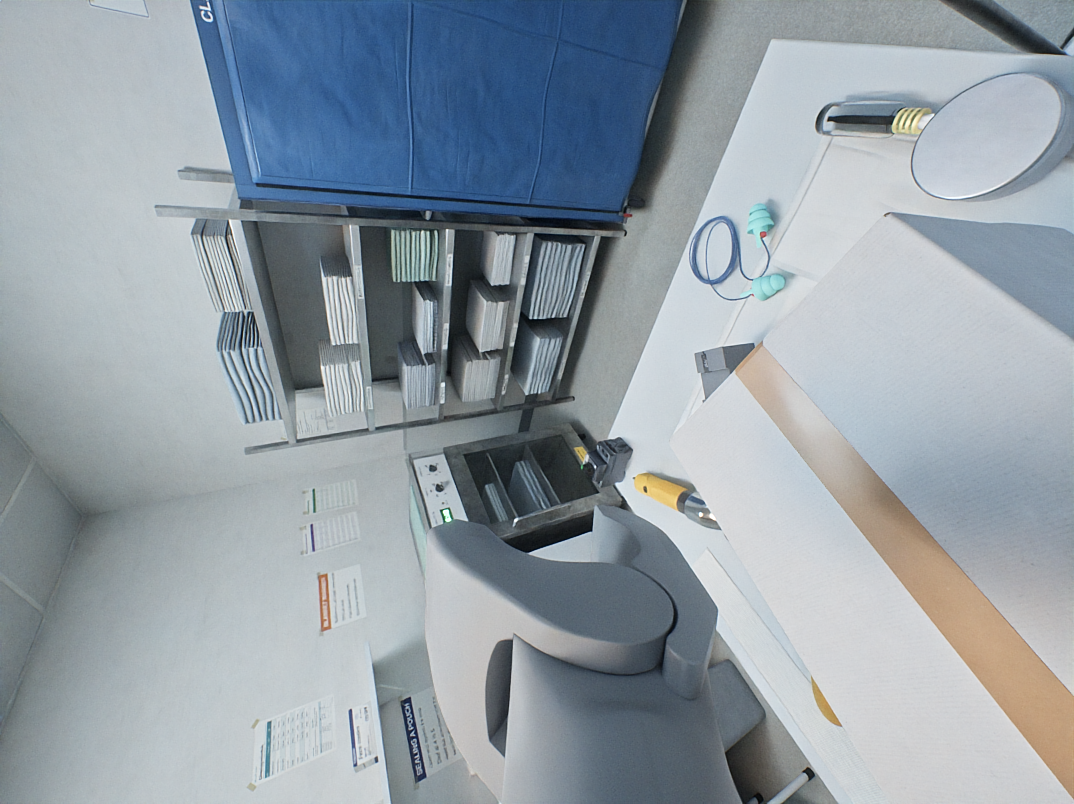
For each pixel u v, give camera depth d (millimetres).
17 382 1727
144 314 1765
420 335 2014
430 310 1914
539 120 1370
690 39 1553
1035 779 184
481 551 165
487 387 2364
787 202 492
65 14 1213
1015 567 180
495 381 2374
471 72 1215
